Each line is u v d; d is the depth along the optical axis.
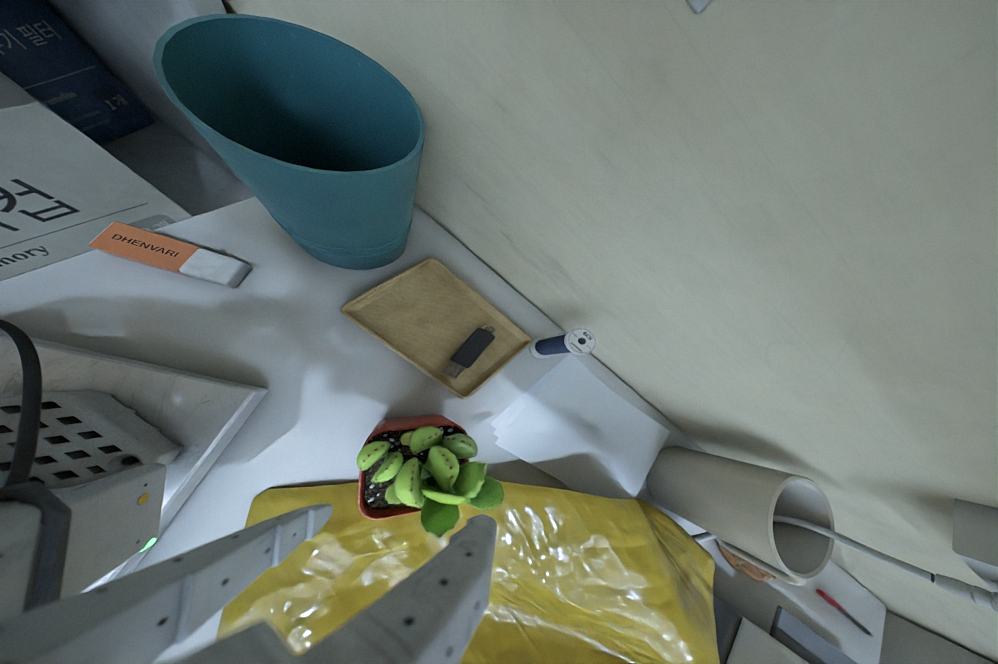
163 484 0.106
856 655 0.317
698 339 0.166
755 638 0.200
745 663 0.193
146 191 0.289
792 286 0.112
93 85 0.316
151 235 0.146
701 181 0.101
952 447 0.129
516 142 0.130
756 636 0.200
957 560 0.198
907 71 0.062
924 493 0.163
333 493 0.159
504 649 0.161
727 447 0.259
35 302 0.134
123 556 0.090
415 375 0.194
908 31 0.058
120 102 0.342
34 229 0.258
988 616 0.237
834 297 0.106
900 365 0.113
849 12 0.060
